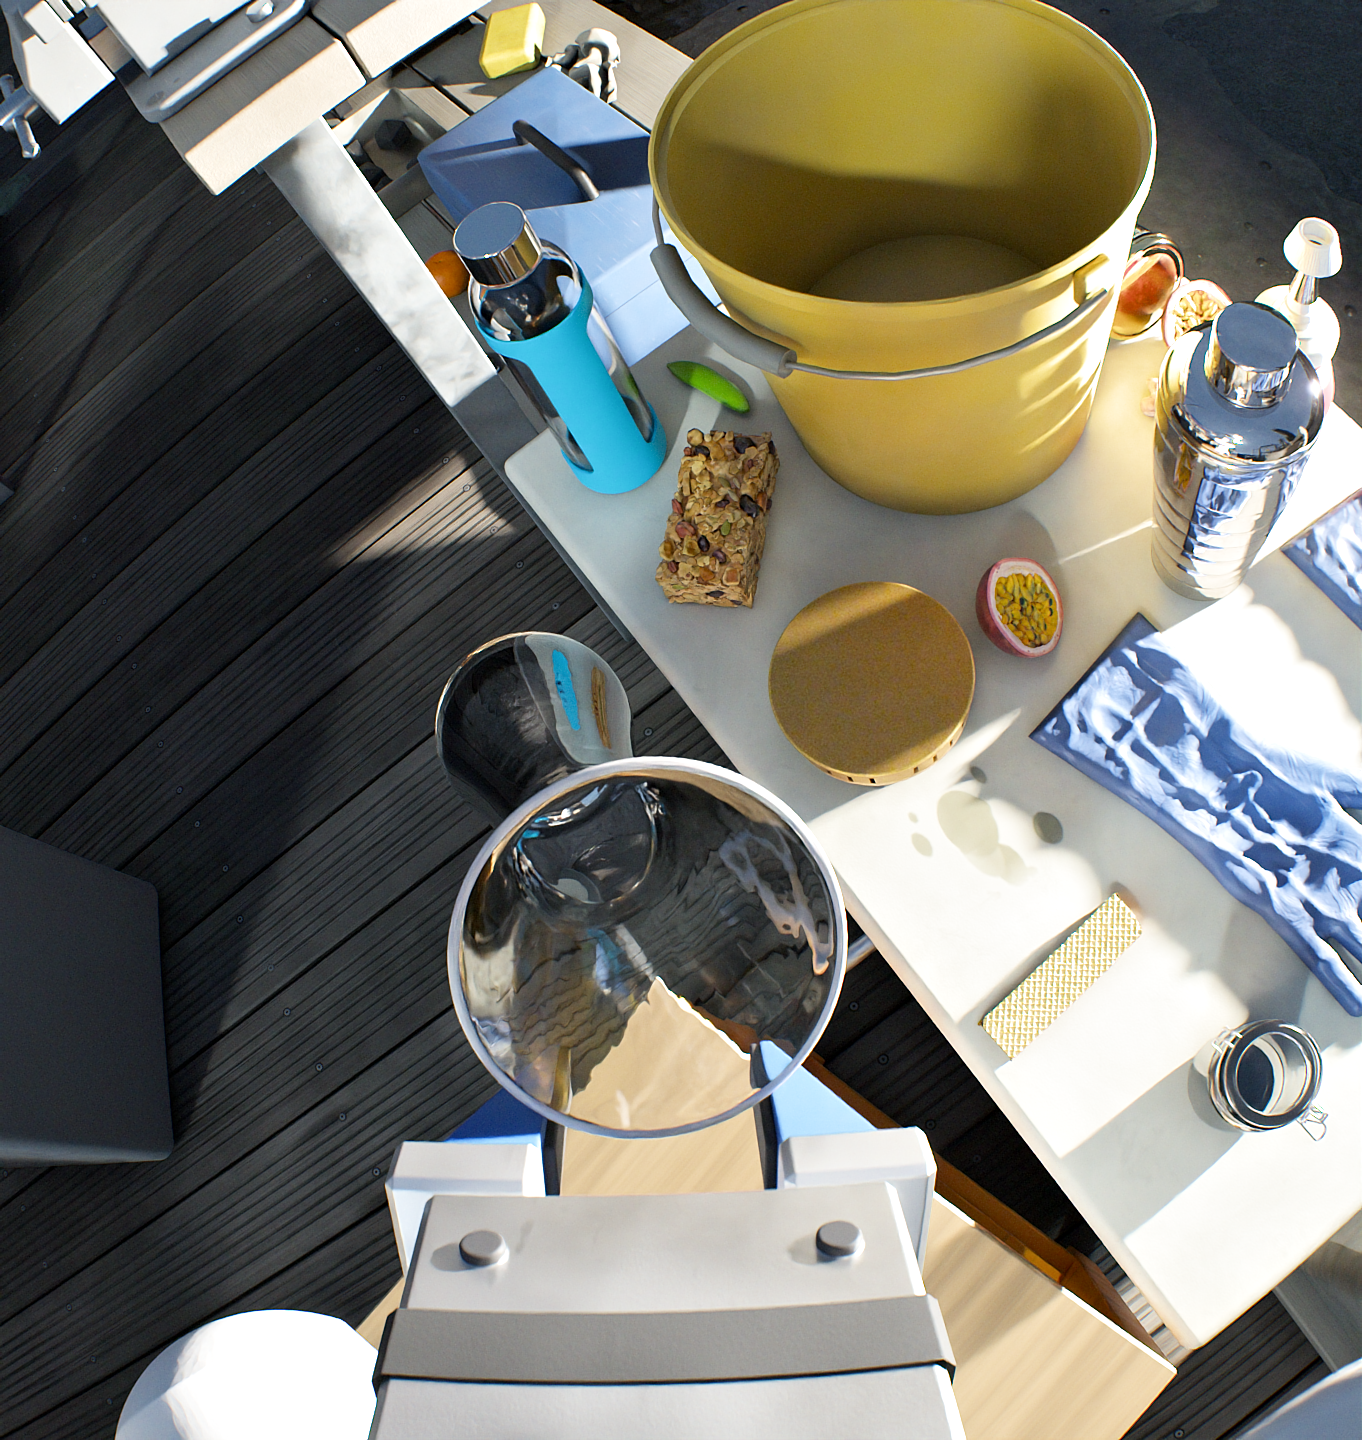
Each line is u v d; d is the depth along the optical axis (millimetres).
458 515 1505
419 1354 119
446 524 1505
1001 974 623
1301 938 570
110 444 1783
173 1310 1232
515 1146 167
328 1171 1245
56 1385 1235
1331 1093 541
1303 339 584
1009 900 636
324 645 1496
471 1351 120
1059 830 641
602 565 787
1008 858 644
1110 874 624
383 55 619
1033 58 580
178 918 1419
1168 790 621
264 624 1539
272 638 1526
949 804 665
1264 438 484
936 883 652
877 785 682
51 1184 1341
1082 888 626
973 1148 1068
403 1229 160
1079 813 641
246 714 1496
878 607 674
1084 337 566
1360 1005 546
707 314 576
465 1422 109
